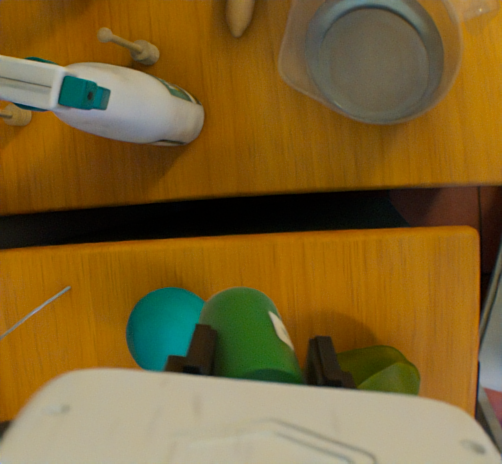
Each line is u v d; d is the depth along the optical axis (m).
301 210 0.942
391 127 0.502
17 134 0.628
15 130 0.628
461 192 1.152
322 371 0.174
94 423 0.113
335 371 0.171
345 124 0.516
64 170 0.616
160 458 0.102
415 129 0.495
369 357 0.385
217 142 0.559
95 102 0.356
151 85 0.452
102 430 0.111
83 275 0.493
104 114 0.427
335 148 0.523
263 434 0.111
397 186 0.510
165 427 0.112
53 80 0.314
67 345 0.508
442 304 0.401
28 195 0.635
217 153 0.561
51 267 0.502
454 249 0.392
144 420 0.114
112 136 0.473
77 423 0.113
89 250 0.489
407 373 0.376
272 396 0.126
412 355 0.413
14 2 0.606
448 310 0.400
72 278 0.497
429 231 0.399
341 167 0.524
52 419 0.115
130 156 0.590
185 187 0.576
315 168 0.532
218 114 0.554
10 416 0.541
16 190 0.639
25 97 0.322
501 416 1.183
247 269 0.447
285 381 0.179
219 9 0.537
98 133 0.476
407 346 0.414
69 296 0.500
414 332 0.411
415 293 0.407
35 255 0.506
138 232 0.759
